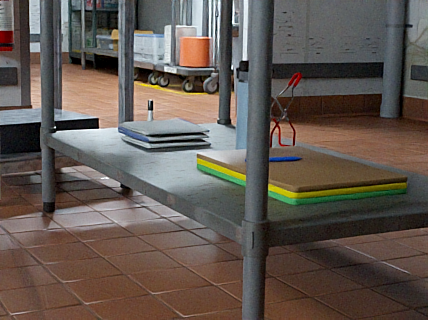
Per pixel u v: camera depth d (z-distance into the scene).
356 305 1.919
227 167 1.984
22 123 2.896
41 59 2.626
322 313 1.863
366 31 5.344
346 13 5.253
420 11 5.162
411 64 5.262
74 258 2.228
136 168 2.110
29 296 1.932
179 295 1.960
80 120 3.035
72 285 2.015
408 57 5.285
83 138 2.567
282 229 1.567
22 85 4.408
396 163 3.718
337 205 1.755
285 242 1.574
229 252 2.319
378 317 1.845
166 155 2.303
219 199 1.788
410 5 5.238
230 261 2.231
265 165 1.527
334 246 2.395
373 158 3.841
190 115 5.215
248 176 1.534
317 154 2.134
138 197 2.958
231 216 1.644
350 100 5.362
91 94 6.323
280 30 5.058
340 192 1.795
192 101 5.990
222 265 2.195
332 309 1.894
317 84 5.242
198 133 2.493
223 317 1.829
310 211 1.698
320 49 5.209
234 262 2.223
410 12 5.242
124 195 2.986
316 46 5.193
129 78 3.028
